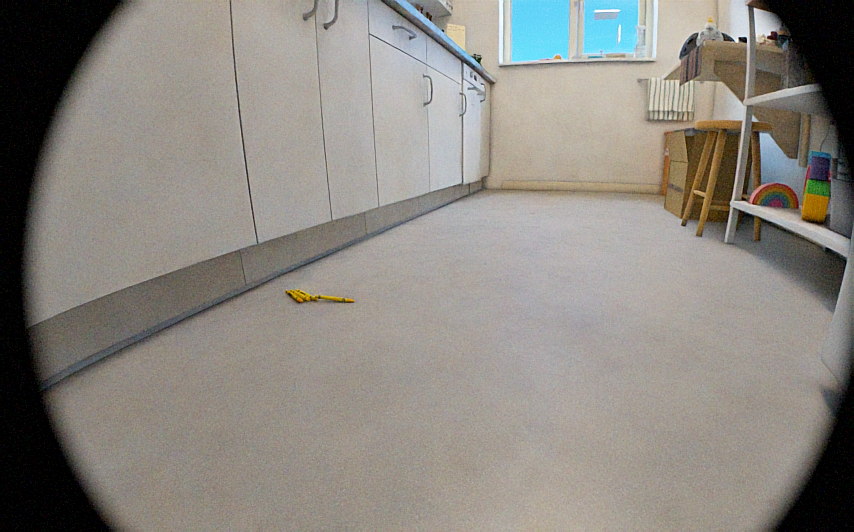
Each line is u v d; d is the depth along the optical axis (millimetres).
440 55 1840
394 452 400
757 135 1231
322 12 956
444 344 628
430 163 1845
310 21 917
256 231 836
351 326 699
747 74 1100
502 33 2930
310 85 954
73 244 474
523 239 1365
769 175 1687
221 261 821
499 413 459
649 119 2641
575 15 2742
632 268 1011
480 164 2859
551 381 521
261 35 772
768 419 410
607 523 306
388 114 1384
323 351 611
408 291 871
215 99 689
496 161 3146
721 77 1404
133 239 568
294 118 913
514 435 421
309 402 483
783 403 434
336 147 1097
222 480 354
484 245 1288
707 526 288
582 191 2955
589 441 406
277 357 593
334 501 337
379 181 1367
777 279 898
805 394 444
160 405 465
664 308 748
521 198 2553
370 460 388
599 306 768
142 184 573
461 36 2155
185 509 315
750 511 292
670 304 767
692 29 2371
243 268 886
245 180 790
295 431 430
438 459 389
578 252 1179
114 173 524
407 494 346
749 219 1769
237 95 741
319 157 1026
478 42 2894
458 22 2891
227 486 347
